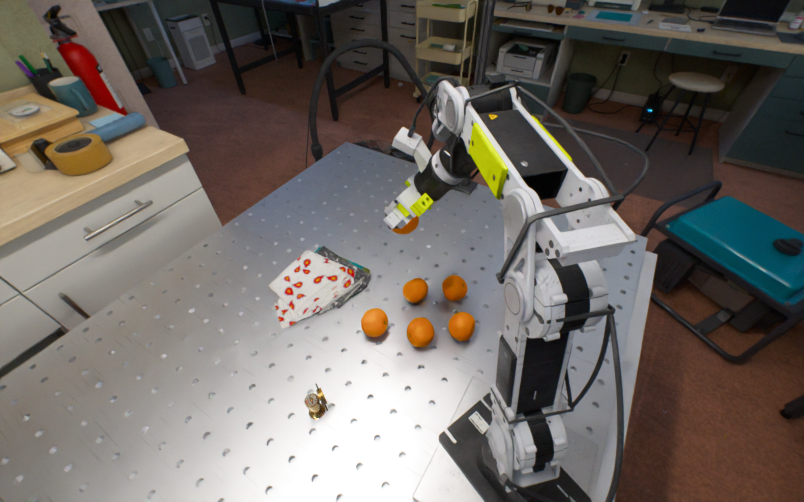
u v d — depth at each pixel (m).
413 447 0.607
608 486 0.567
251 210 1.064
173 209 1.034
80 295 0.909
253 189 2.351
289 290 0.829
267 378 0.697
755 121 2.255
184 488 0.570
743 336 1.546
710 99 2.891
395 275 0.878
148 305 0.823
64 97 1.015
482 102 0.410
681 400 1.357
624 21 2.373
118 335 0.768
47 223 0.798
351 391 0.676
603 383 0.686
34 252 0.797
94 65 1.268
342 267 0.859
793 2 2.364
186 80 3.729
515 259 0.335
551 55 2.912
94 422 0.642
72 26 1.368
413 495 0.544
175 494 0.564
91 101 1.066
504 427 0.451
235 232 0.996
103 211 0.883
